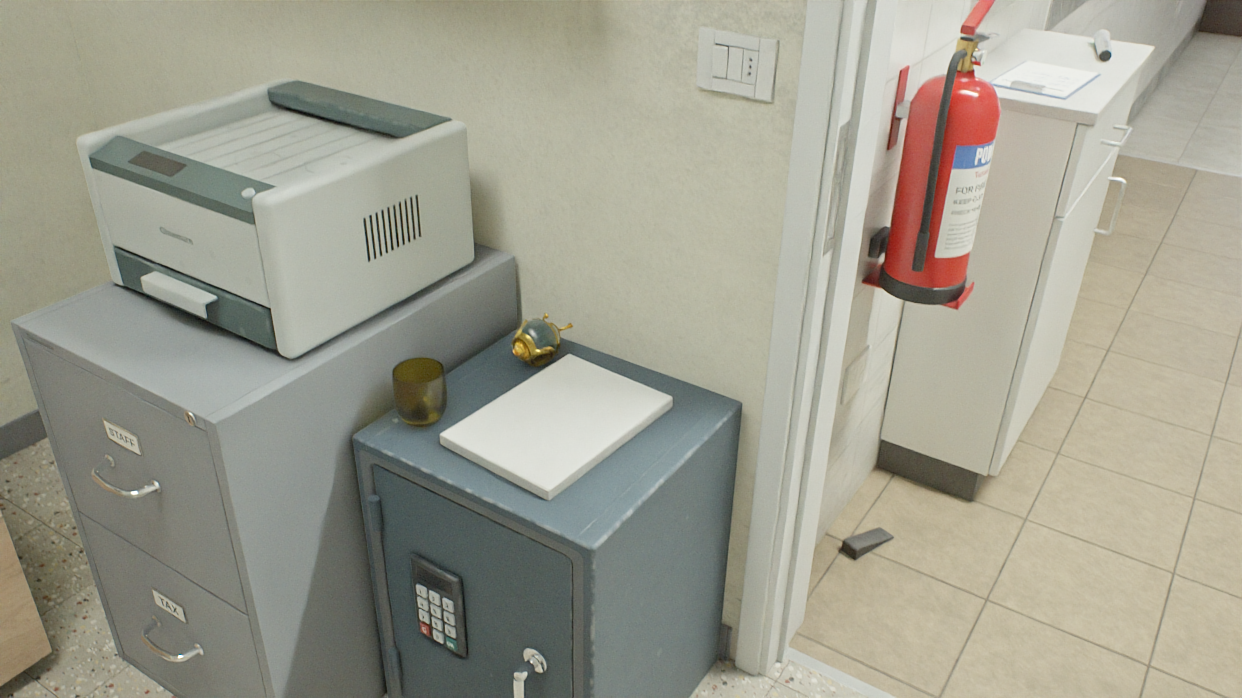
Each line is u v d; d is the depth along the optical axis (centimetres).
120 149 149.9
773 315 151.9
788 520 170.2
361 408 154.5
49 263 236.4
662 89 147.7
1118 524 226.8
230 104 167.7
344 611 165.7
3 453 239.6
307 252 139.5
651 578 150.8
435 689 170.1
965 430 224.4
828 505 217.1
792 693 184.7
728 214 150.4
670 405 159.2
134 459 149.6
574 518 136.4
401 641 169.7
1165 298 321.2
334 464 153.1
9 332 233.3
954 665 191.2
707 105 144.7
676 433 153.7
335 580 161.4
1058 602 205.7
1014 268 203.1
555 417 153.6
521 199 172.1
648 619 154.7
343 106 164.9
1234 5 612.5
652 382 165.9
